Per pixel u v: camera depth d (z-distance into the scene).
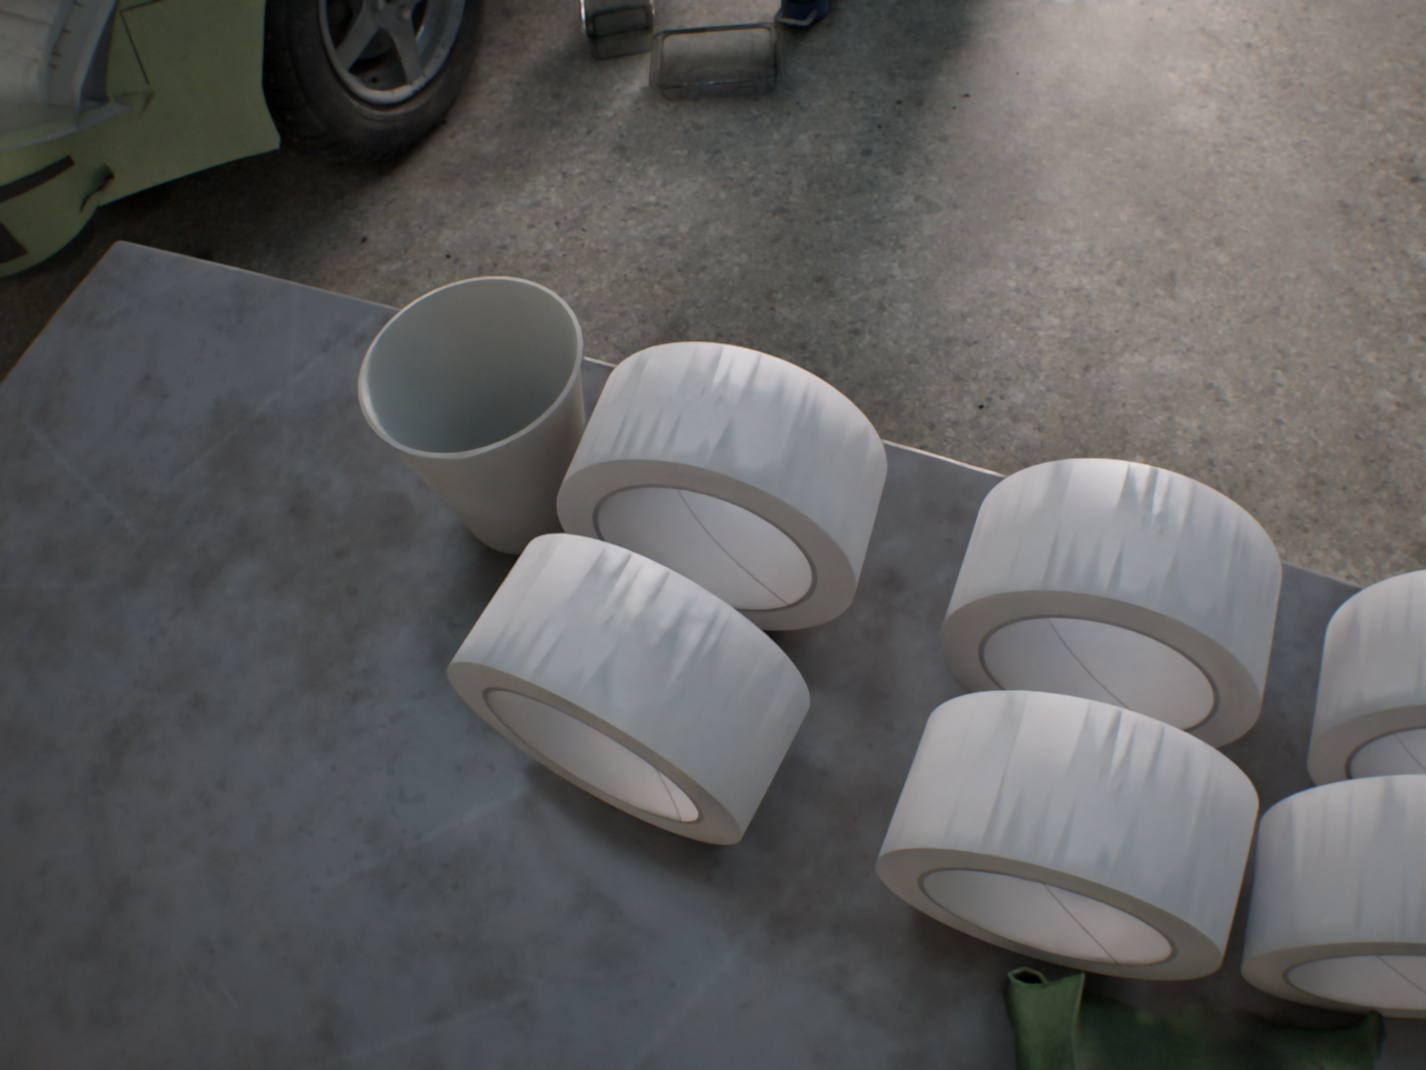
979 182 1.709
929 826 0.296
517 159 1.840
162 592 0.463
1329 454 1.392
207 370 0.530
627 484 0.361
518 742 0.386
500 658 0.317
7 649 0.455
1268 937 0.289
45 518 0.492
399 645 0.439
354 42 1.618
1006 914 0.347
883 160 1.753
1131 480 0.324
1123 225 1.638
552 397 0.450
